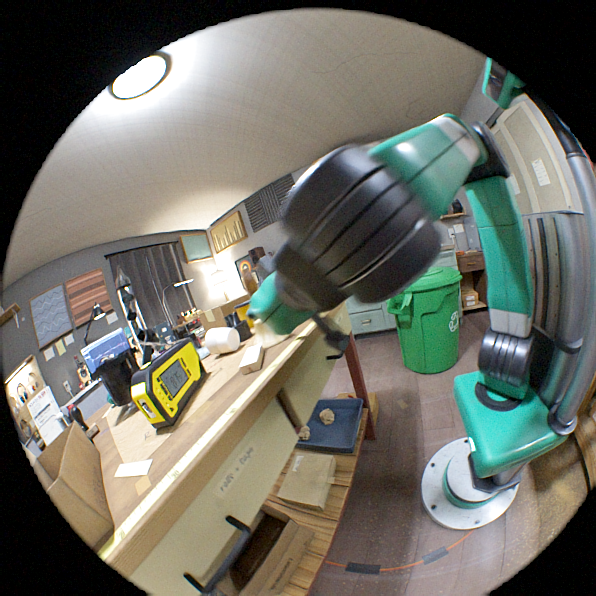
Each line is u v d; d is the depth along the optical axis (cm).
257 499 17.4
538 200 57.0
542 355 21.7
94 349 106.3
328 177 6.2
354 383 81.2
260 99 67.2
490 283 23.9
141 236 180.8
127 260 161.6
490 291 24.7
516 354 22.2
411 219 6.9
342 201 6.7
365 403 83.9
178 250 243.8
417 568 20.6
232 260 302.8
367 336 222.0
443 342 112.8
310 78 53.9
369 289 9.0
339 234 7.6
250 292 34.6
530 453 14.3
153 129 46.6
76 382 85.2
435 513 39.5
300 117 101.7
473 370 108.5
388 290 8.5
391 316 196.0
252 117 85.7
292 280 14.0
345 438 70.8
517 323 21.9
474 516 28.9
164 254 217.9
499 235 17.8
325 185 6.4
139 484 8.4
